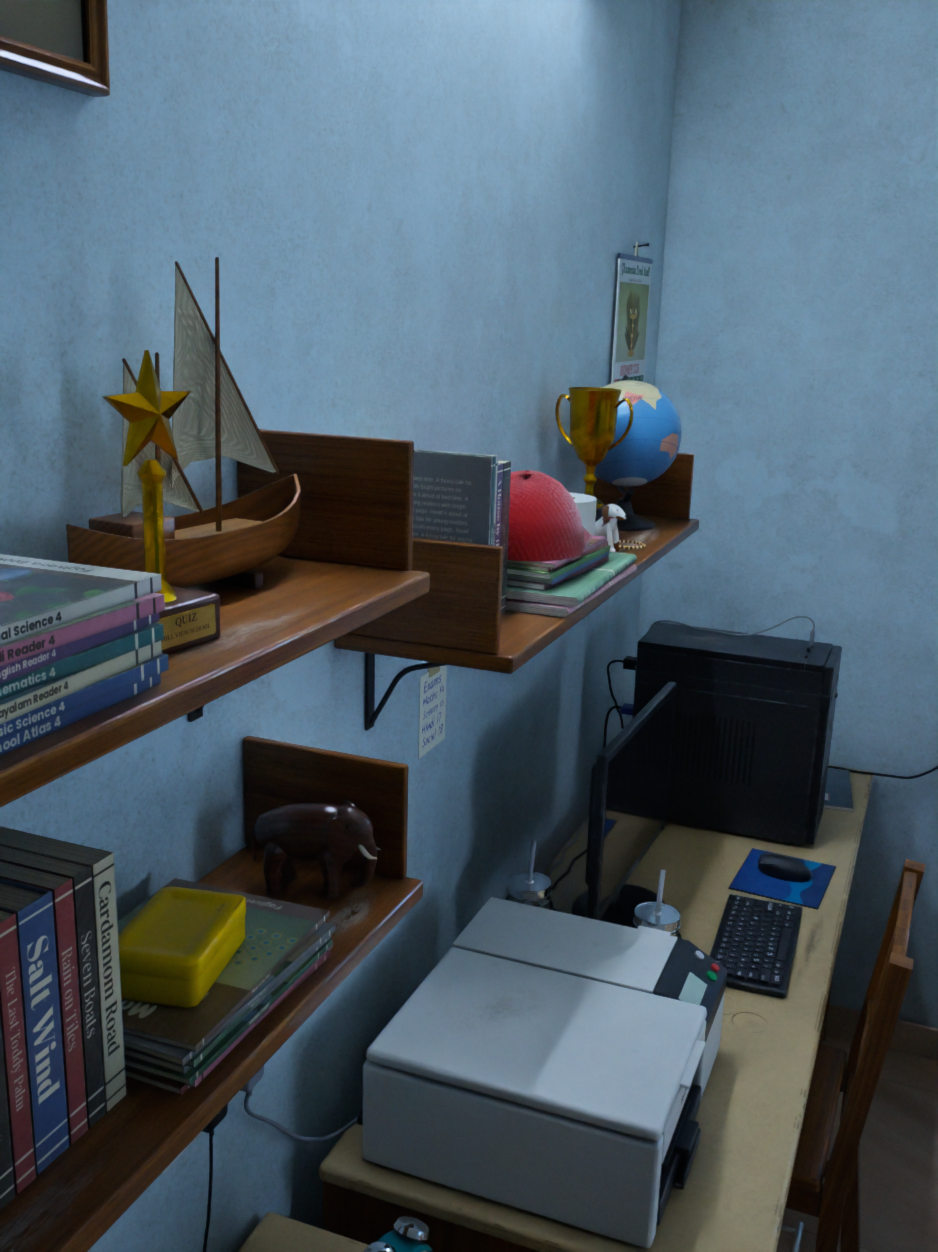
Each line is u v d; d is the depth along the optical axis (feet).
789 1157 5.139
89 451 3.366
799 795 8.035
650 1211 4.535
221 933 3.289
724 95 8.869
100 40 3.127
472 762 6.657
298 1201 5.262
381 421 5.064
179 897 3.478
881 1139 8.967
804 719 7.902
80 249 3.231
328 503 3.963
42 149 3.055
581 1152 4.588
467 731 6.520
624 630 9.637
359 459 3.882
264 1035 3.290
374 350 4.921
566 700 8.293
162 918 3.357
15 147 2.970
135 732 2.536
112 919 2.883
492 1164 4.761
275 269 4.146
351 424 4.814
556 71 6.528
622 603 9.459
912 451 8.954
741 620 9.739
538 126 6.375
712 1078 5.652
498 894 7.402
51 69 2.972
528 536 5.304
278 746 4.269
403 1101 4.856
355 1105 5.722
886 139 8.536
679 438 7.273
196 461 3.852
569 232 7.080
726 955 6.620
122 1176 2.746
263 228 4.045
